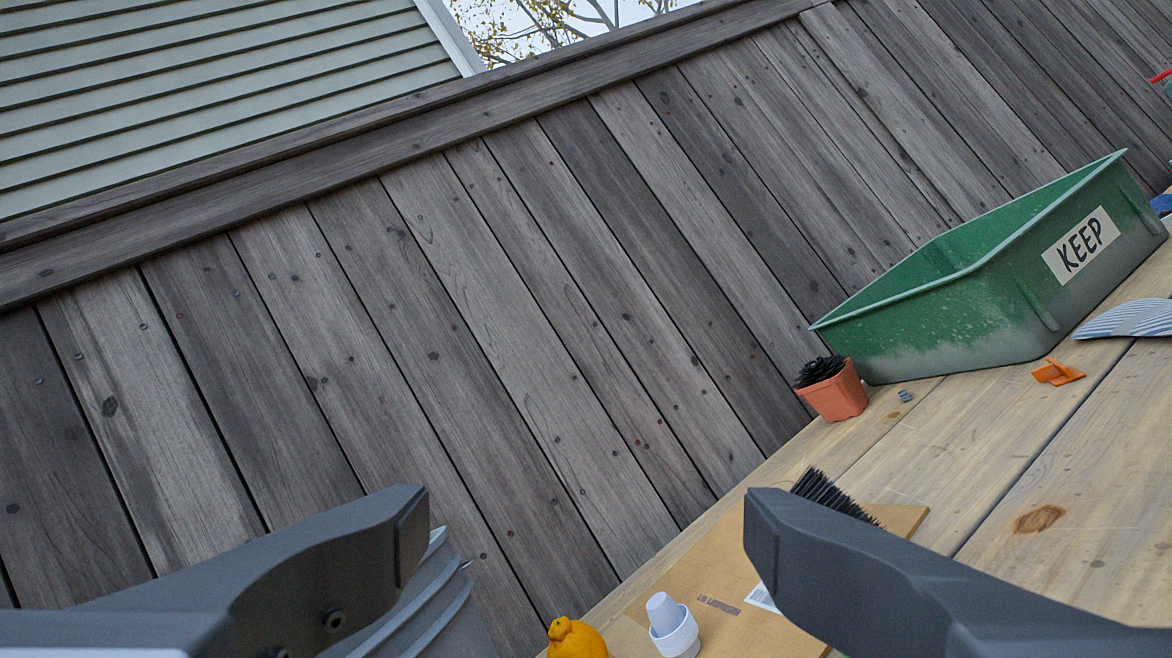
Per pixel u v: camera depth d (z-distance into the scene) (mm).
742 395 910
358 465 726
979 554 365
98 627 51
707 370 911
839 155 1169
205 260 768
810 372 783
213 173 783
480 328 833
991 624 52
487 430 784
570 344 863
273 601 80
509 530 746
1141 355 475
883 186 1172
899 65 1340
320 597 89
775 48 1240
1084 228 644
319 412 737
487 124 949
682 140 1073
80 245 720
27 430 651
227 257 777
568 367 848
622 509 793
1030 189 1292
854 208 1126
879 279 931
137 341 712
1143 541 301
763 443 889
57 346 688
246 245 789
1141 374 448
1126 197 679
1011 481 421
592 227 950
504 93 981
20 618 53
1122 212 671
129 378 696
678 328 925
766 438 893
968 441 511
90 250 720
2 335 678
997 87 1403
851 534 92
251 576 76
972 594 72
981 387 603
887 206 1154
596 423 828
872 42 1341
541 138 989
